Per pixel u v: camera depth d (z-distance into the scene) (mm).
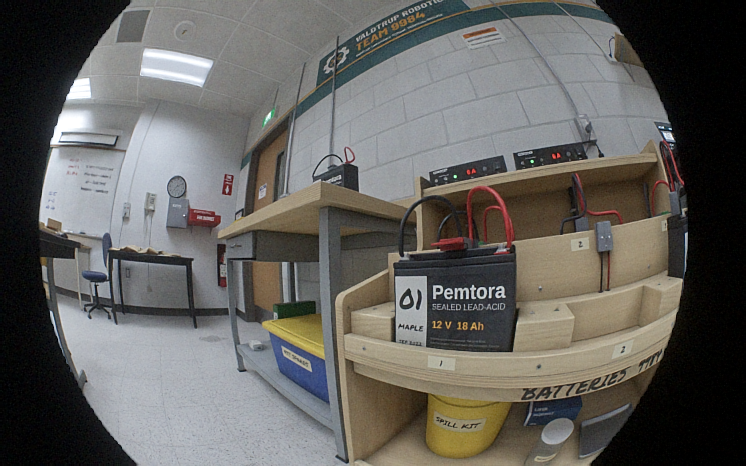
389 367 295
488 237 692
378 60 1227
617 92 238
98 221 1129
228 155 2676
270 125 2264
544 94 567
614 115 305
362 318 363
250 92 2297
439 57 922
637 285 105
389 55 1165
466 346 246
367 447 351
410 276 317
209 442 339
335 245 550
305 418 697
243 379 957
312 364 646
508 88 687
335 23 1440
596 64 280
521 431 283
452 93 881
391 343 311
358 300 403
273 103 2362
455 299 268
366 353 327
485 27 703
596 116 392
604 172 306
